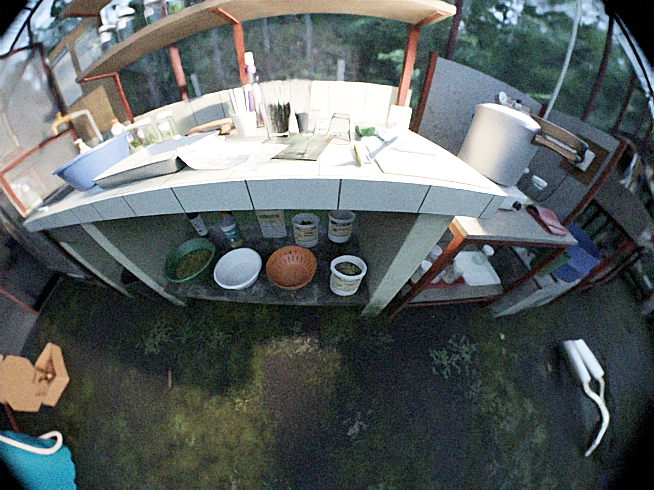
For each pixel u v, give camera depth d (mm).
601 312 621
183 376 674
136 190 252
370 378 703
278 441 527
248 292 757
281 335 851
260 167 271
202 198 267
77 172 263
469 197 246
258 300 742
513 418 446
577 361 411
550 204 484
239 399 635
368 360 760
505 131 318
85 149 528
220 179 248
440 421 535
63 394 391
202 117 587
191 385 651
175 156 264
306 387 684
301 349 801
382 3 235
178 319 880
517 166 351
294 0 244
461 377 652
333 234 923
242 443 509
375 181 241
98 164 304
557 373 502
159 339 781
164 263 738
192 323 871
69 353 580
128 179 278
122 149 366
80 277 955
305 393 667
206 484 361
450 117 565
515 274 713
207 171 275
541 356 609
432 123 599
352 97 548
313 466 460
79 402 413
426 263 743
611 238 997
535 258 635
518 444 347
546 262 500
